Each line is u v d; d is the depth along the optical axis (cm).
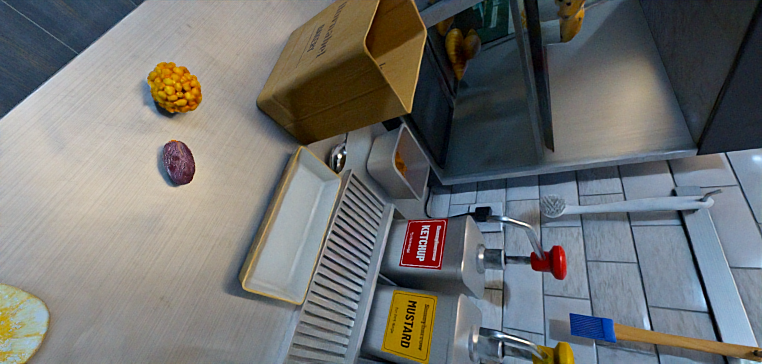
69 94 22.5
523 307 55.2
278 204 37.6
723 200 47.1
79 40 89.6
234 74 34.2
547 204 57.3
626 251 50.7
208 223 30.5
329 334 42.3
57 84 22.0
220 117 32.4
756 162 47.2
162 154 26.7
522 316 54.5
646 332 41.0
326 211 42.1
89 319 22.5
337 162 48.2
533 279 56.8
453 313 40.8
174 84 25.3
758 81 36.4
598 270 51.6
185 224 28.6
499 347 39.7
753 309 39.4
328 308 42.8
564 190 62.7
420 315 43.6
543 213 58.5
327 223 41.0
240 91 34.7
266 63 38.2
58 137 21.8
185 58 29.8
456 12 38.7
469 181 72.1
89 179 23.1
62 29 86.6
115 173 24.4
